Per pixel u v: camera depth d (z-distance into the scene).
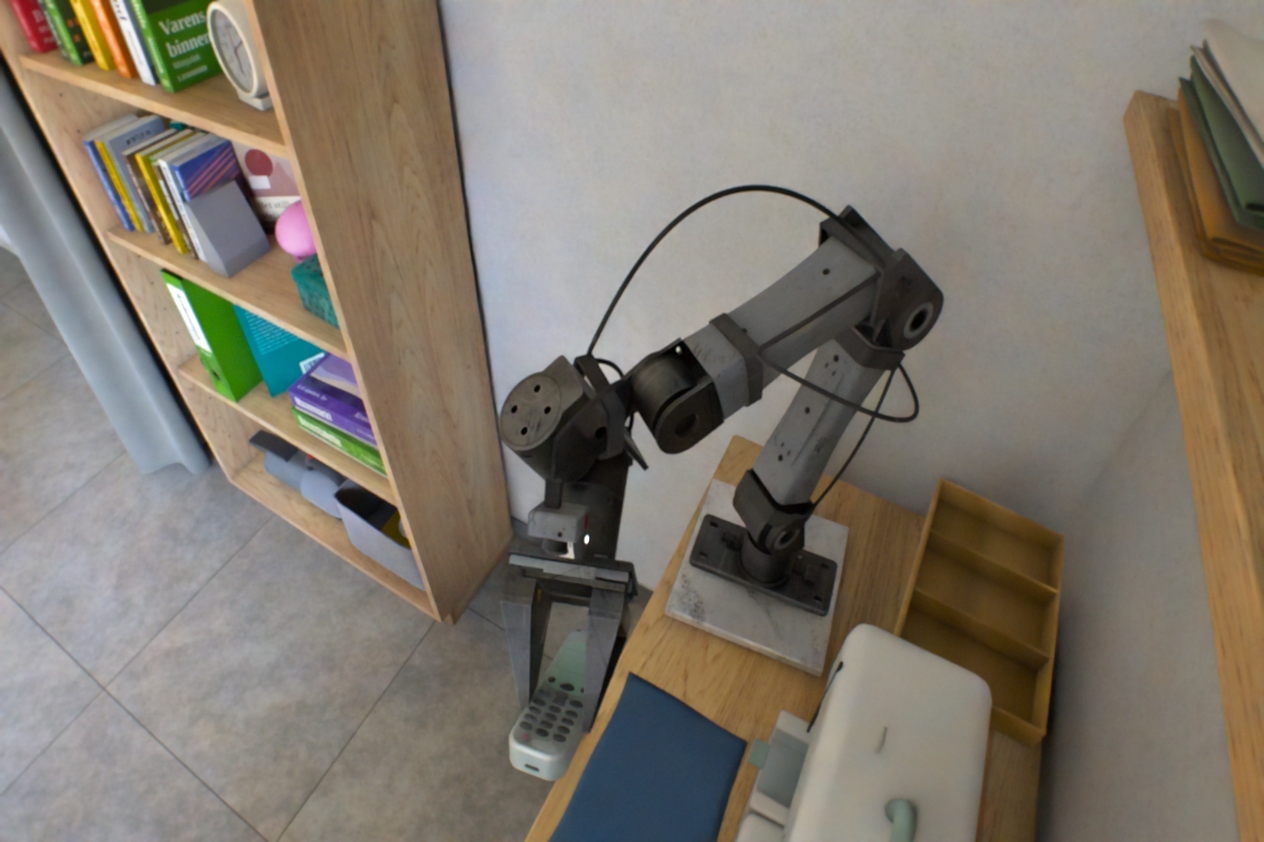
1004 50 0.653
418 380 1.173
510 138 1.032
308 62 0.769
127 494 1.782
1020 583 0.758
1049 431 0.871
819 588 0.817
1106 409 0.813
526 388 0.495
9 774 1.284
